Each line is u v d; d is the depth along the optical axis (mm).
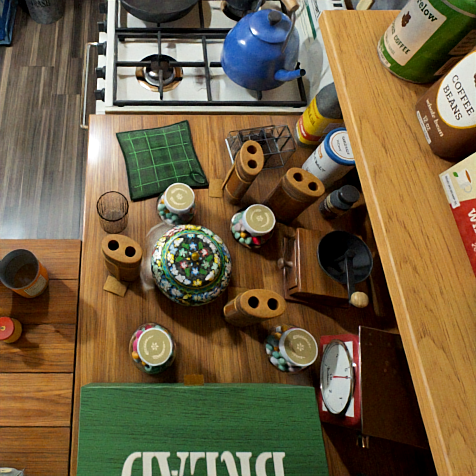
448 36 502
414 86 578
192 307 831
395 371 616
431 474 686
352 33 620
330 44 616
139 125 1017
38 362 786
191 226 834
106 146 991
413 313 446
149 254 877
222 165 970
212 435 592
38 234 1825
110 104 1037
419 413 592
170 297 786
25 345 799
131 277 814
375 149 534
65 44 2301
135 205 926
